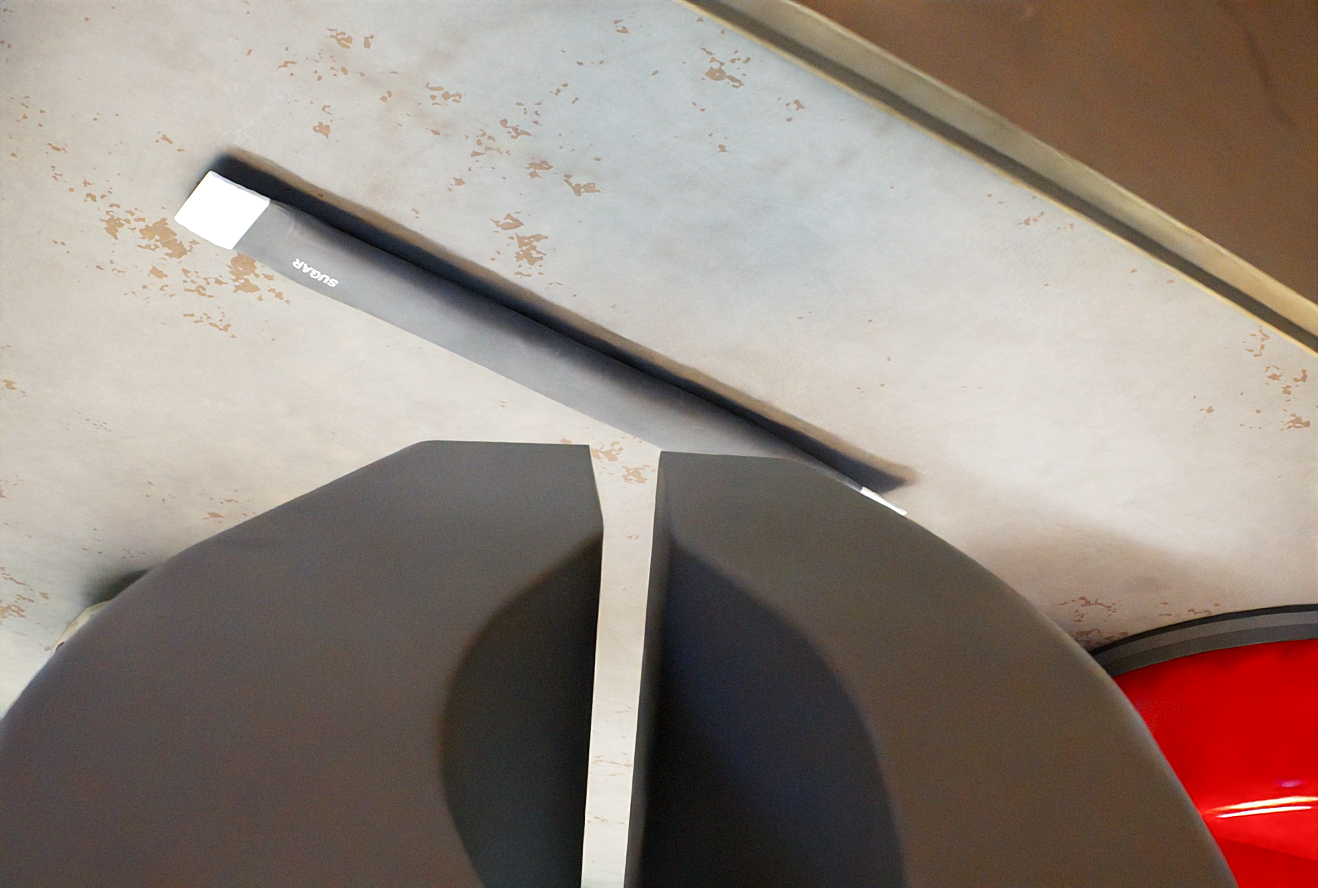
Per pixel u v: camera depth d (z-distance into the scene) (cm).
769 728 10.3
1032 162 8.8
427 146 18.4
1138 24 9.5
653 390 21.7
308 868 7.2
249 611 9.4
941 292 20.0
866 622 9.9
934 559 11.2
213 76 17.6
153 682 8.5
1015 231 18.9
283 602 9.6
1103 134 8.8
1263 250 9.3
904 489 24.2
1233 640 26.9
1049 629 10.0
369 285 19.7
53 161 19.0
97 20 16.9
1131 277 19.4
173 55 17.3
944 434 22.8
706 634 11.0
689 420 22.0
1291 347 20.3
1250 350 20.5
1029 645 9.7
